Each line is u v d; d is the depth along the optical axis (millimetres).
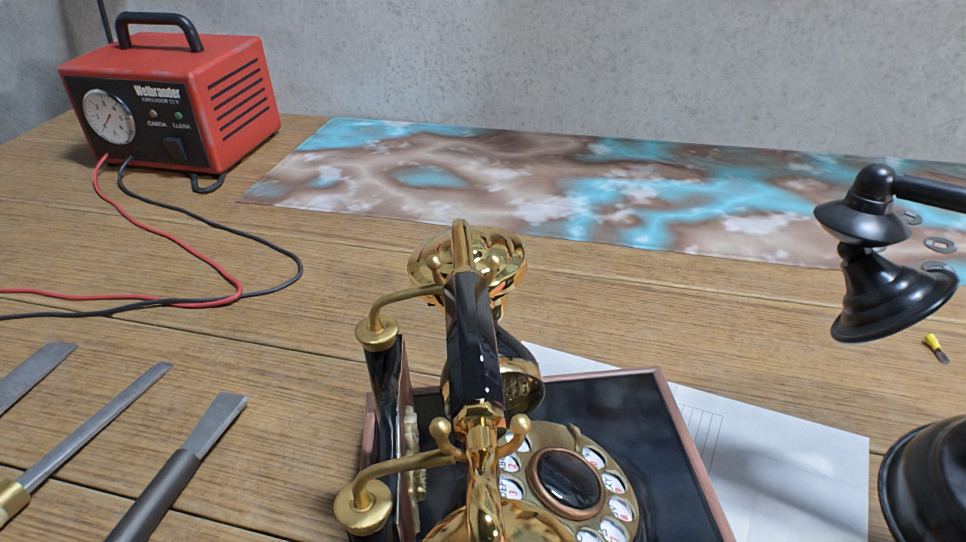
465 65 817
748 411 441
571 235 628
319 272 599
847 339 306
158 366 500
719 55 727
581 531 297
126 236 668
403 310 548
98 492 413
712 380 466
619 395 401
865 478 394
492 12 771
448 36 802
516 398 373
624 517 313
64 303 579
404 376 300
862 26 672
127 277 607
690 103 765
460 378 230
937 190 276
